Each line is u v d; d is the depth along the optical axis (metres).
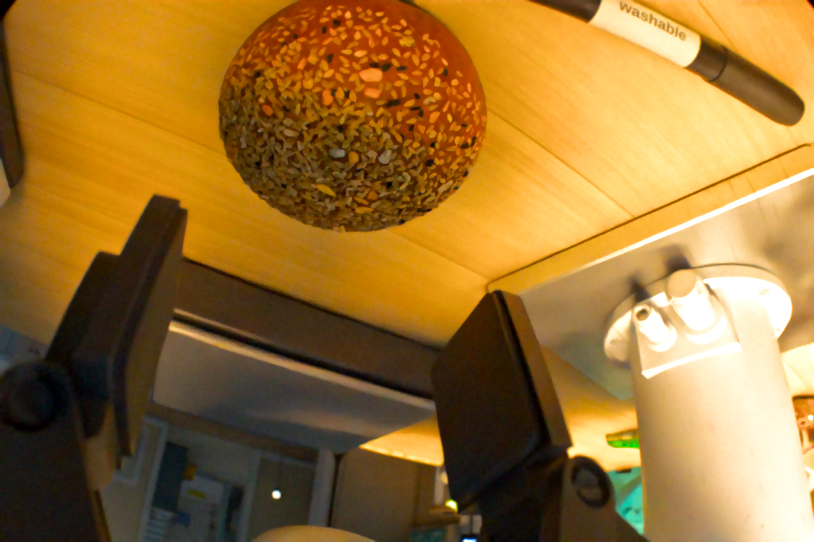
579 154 0.191
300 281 0.298
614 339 0.272
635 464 0.642
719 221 0.189
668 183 0.196
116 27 0.144
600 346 0.301
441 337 0.345
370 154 0.129
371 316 0.328
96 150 0.204
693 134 0.170
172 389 0.360
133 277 0.060
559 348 0.308
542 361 0.089
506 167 0.203
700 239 0.201
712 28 0.127
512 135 0.187
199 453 5.442
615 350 0.283
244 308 0.288
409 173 0.138
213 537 7.146
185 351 0.287
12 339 1.032
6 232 0.269
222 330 0.280
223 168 0.216
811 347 0.308
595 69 0.154
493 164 0.202
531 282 0.254
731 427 0.187
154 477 3.921
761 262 0.207
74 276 0.316
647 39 0.125
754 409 0.186
